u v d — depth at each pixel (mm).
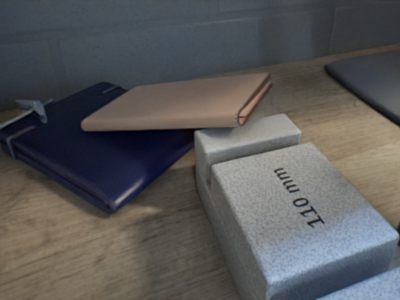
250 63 676
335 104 497
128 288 256
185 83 410
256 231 218
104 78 573
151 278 263
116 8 534
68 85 555
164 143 371
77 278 262
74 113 418
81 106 433
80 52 540
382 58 607
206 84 386
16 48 503
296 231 218
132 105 386
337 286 216
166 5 563
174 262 275
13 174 360
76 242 290
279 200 241
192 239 294
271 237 214
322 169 269
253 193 246
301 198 242
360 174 368
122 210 321
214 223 290
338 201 241
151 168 343
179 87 402
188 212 320
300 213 230
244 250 221
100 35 542
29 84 531
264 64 690
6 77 514
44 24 504
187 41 604
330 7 698
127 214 317
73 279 262
